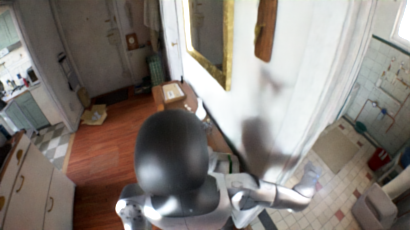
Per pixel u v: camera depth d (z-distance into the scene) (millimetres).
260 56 406
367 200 1006
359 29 170
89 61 2367
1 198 414
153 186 176
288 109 359
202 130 230
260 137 545
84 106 2528
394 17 887
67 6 1625
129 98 2674
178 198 276
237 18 455
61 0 1513
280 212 1194
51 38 1589
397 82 1135
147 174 174
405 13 755
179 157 177
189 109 1059
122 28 2298
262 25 346
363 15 152
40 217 690
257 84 478
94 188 1401
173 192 181
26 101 1676
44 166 962
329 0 169
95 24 2043
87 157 1712
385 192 885
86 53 2258
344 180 1298
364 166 1360
